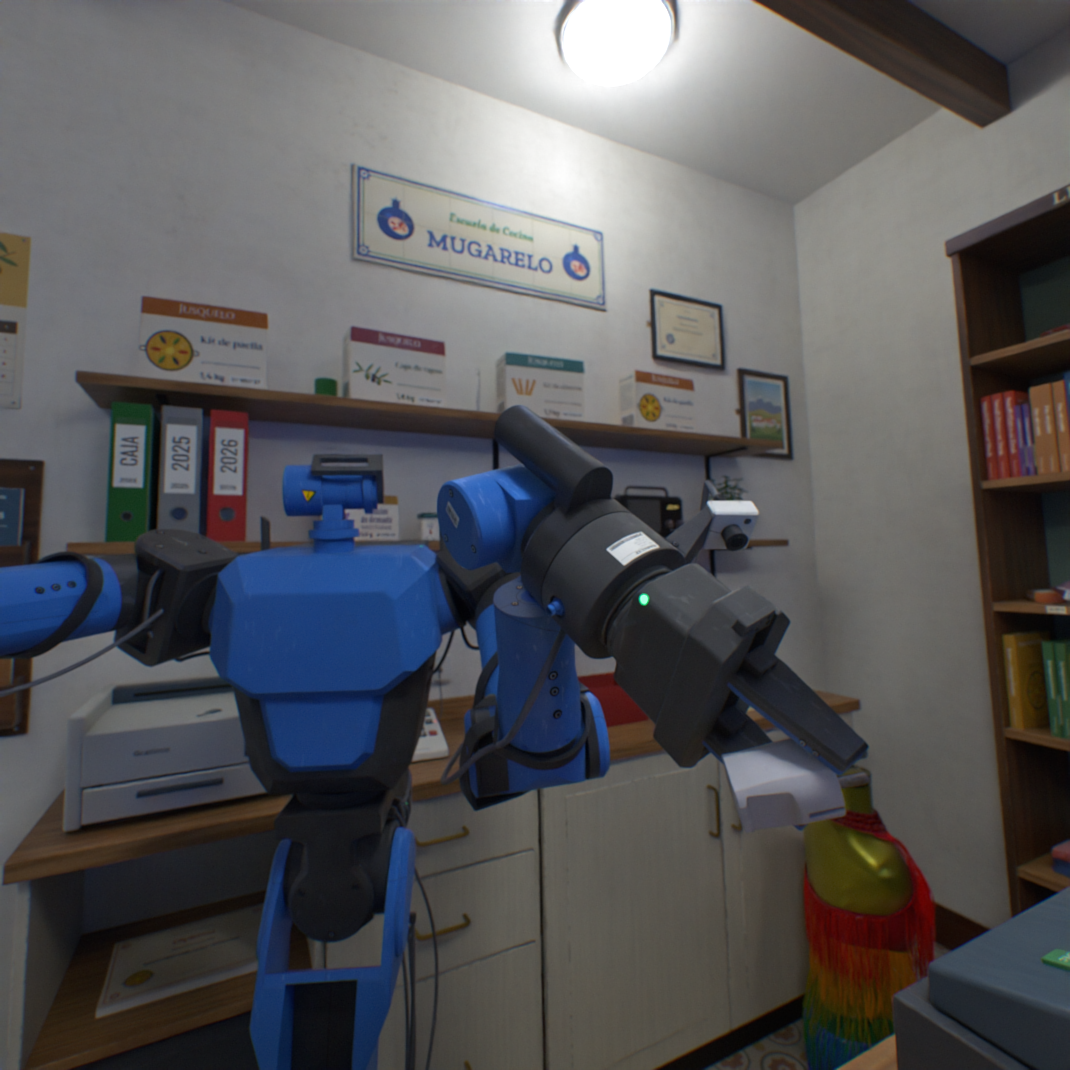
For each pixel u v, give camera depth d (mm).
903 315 2232
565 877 1393
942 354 2104
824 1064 1331
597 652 374
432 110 1923
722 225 2475
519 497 397
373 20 1731
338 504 754
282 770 703
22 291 1395
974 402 1697
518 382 1778
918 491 2167
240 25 1678
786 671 298
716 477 2327
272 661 682
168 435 1300
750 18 1750
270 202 1669
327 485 744
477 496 395
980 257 1770
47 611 613
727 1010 1565
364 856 754
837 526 2458
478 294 1935
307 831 723
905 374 2220
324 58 1778
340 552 750
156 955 1220
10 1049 953
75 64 1489
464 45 1821
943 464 2092
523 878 1346
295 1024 708
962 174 2059
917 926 1256
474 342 1912
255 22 1697
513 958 1318
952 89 1830
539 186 2082
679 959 1508
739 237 2514
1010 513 1728
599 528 362
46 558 660
